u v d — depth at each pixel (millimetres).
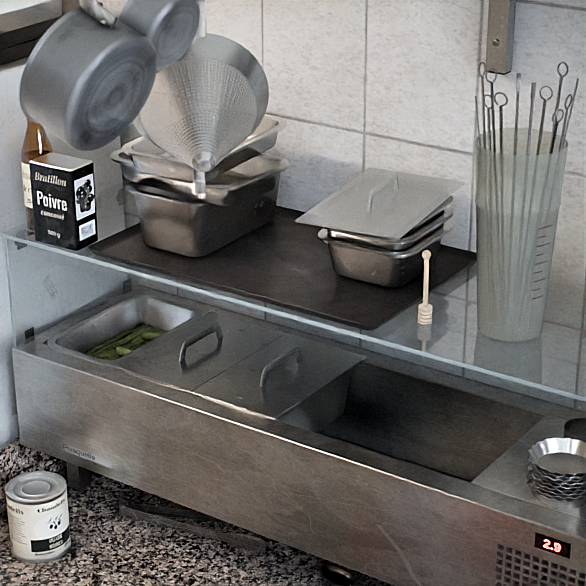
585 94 2171
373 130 2402
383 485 2147
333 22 2374
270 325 2597
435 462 2456
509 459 2173
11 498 2434
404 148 2380
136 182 2340
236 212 2359
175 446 2368
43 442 2552
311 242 2388
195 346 2506
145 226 2342
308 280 2246
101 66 1431
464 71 2270
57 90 1434
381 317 2123
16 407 2624
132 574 2440
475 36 2239
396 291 2208
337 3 2357
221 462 2321
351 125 2423
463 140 2313
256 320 2616
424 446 2457
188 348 2499
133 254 2341
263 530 2320
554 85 2194
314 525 2254
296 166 2515
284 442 2229
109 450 2462
